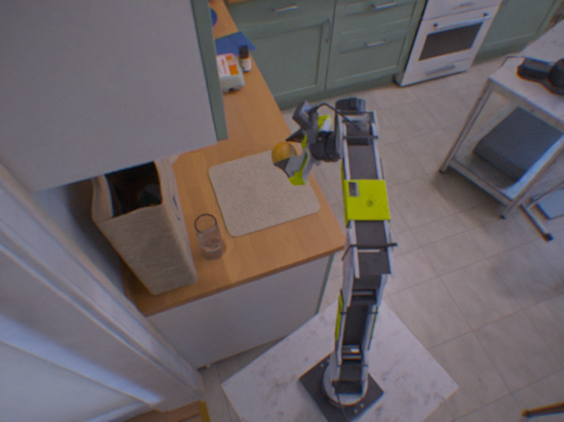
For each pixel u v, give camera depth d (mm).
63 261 620
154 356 1044
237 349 1628
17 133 466
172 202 923
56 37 394
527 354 1830
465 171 2252
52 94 442
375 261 593
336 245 1116
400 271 2058
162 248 845
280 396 895
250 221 1154
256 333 1533
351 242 604
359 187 650
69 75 432
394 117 2673
